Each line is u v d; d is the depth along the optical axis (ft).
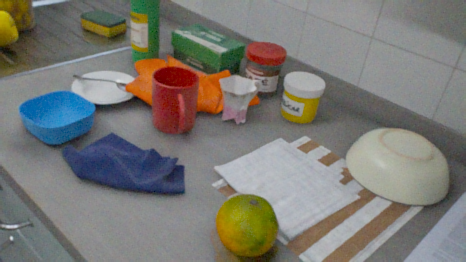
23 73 2.880
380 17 2.620
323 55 2.980
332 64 2.954
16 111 2.536
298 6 2.992
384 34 2.637
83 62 3.119
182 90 2.343
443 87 2.503
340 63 2.909
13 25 3.143
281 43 3.197
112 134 2.438
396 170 2.172
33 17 3.481
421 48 2.515
